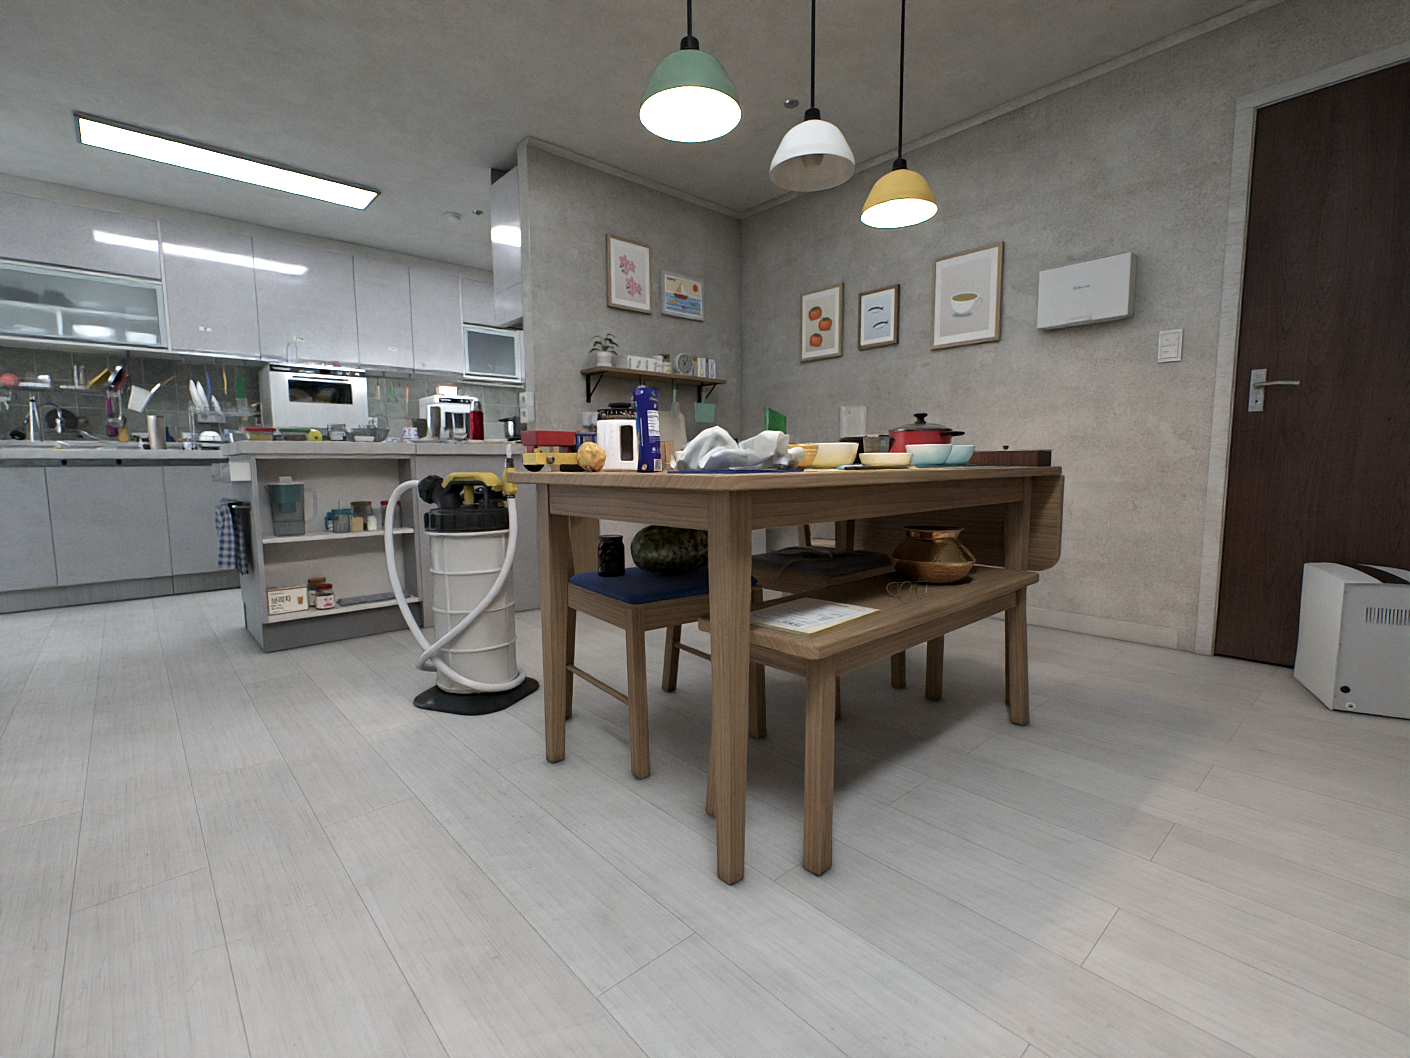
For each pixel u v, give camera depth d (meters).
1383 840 1.271
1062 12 2.285
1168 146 2.462
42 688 2.215
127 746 1.748
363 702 2.059
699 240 3.911
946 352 3.179
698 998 0.909
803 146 1.563
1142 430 2.595
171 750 1.721
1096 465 2.727
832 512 1.276
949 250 3.129
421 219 4.156
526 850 1.262
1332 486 2.201
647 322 3.696
